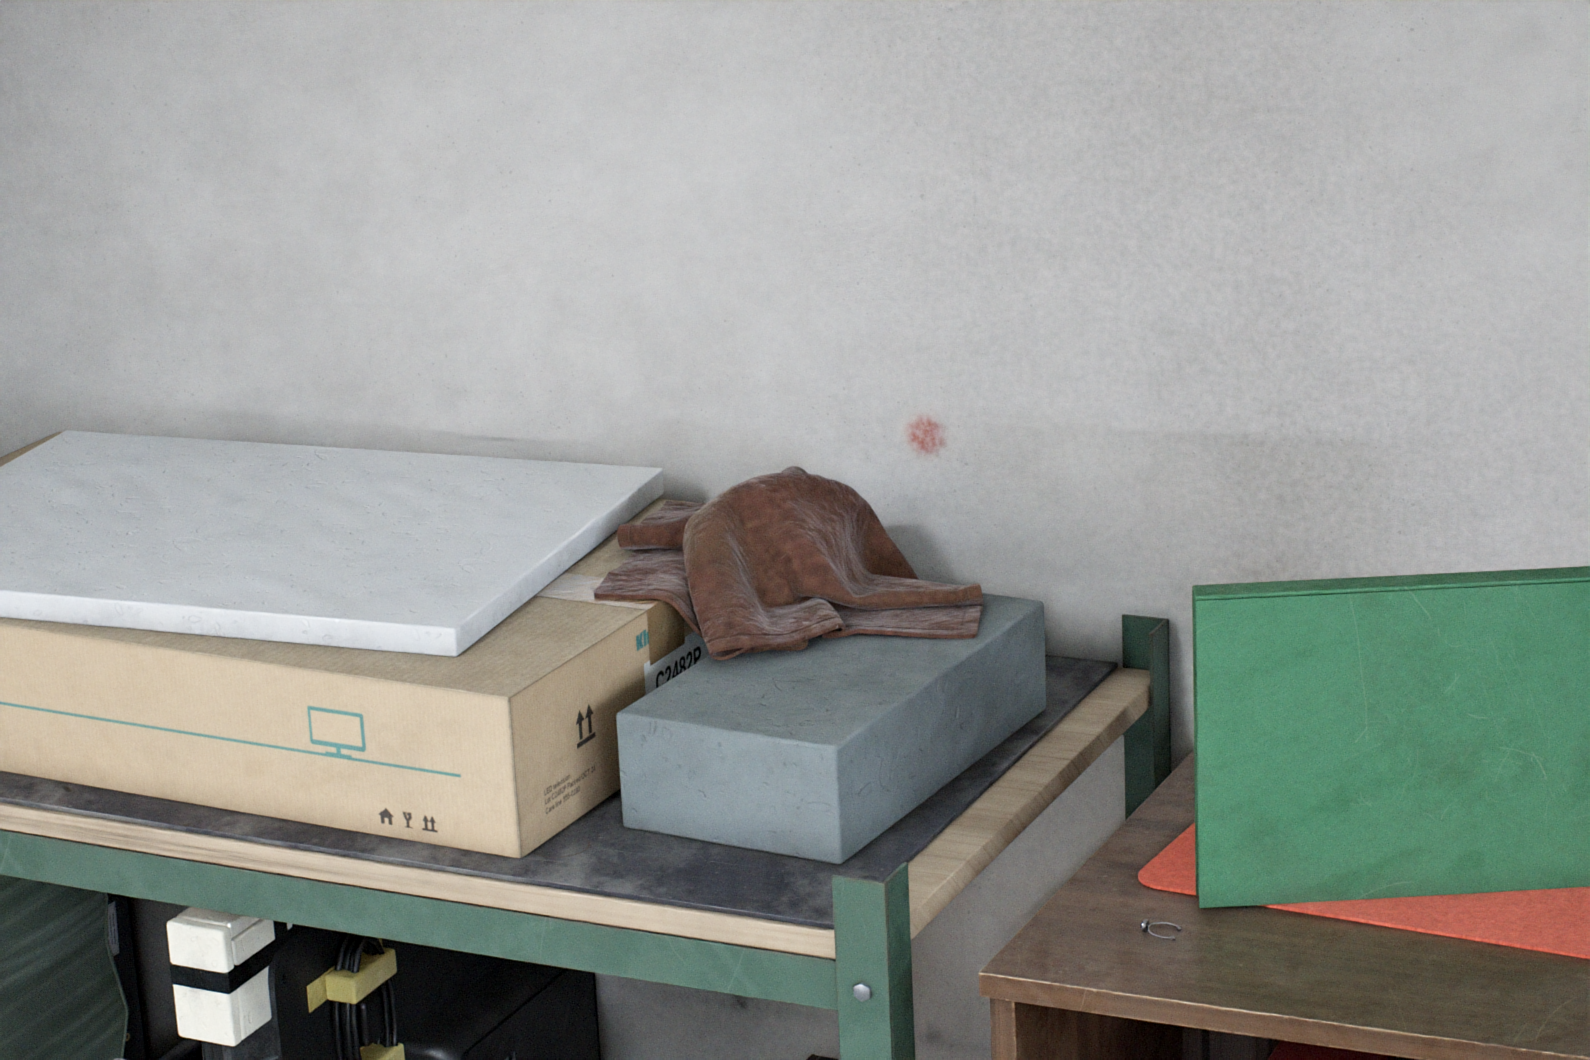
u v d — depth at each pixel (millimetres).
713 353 2791
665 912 2338
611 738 2500
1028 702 2597
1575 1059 2079
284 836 2462
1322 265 2571
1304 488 2624
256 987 2557
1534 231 2501
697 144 2747
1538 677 2251
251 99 2898
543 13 2769
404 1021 2741
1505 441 2552
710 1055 2975
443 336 2886
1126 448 2673
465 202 2843
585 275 2818
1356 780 2269
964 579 2757
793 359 2764
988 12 2621
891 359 2731
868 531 2672
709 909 2328
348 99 2861
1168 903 2308
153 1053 3222
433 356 2895
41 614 2554
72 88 2966
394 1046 2685
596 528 2657
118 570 2591
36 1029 2978
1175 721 2718
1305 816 2275
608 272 2809
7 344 3067
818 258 2732
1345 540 2622
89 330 3027
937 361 2716
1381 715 2257
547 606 2542
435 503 2708
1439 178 2518
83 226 3000
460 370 2888
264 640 2499
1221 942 2249
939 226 2684
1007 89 2632
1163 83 2582
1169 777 2506
